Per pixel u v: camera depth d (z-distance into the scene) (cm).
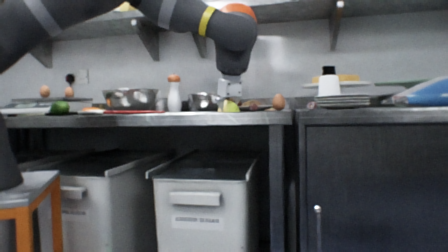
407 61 147.1
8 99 196.1
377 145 91.1
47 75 189.4
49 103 132.3
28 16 78.6
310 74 156.8
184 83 170.9
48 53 185.1
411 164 89.3
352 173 92.8
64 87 187.1
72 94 153.8
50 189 91.2
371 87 150.8
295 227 160.6
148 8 85.3
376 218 91.7
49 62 185.8
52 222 101.8
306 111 90.2
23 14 78.2
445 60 143.7
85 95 184.2
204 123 96.7
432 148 88.0
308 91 157.2
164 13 85.7
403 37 147.1
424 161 88.5
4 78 196.3
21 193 75.0
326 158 94.3
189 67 170.0
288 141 160.1
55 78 188.3
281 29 159.1
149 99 128.0
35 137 183.9
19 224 69.1
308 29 156.3
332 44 148.0
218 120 95.8
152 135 175.8
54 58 188.0
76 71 183.9
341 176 93.5
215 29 83.8
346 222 93.5
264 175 163.2
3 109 133.4
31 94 192.3
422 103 91.2
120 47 178.4
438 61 144.3
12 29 81.1
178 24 87.2
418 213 89.3
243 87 164.1
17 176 83.7
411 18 146.2
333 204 94.2
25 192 75.8
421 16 145.2
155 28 164.7
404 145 89.5
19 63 193.6
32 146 193.3
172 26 88.5
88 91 183.7
